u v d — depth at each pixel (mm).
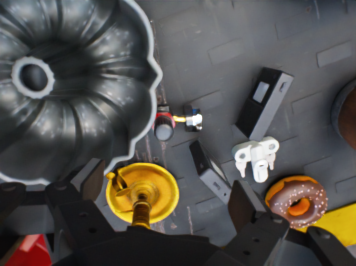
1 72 331
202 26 332
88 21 312
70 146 356
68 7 306
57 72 254
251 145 384
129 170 395
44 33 311
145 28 239
